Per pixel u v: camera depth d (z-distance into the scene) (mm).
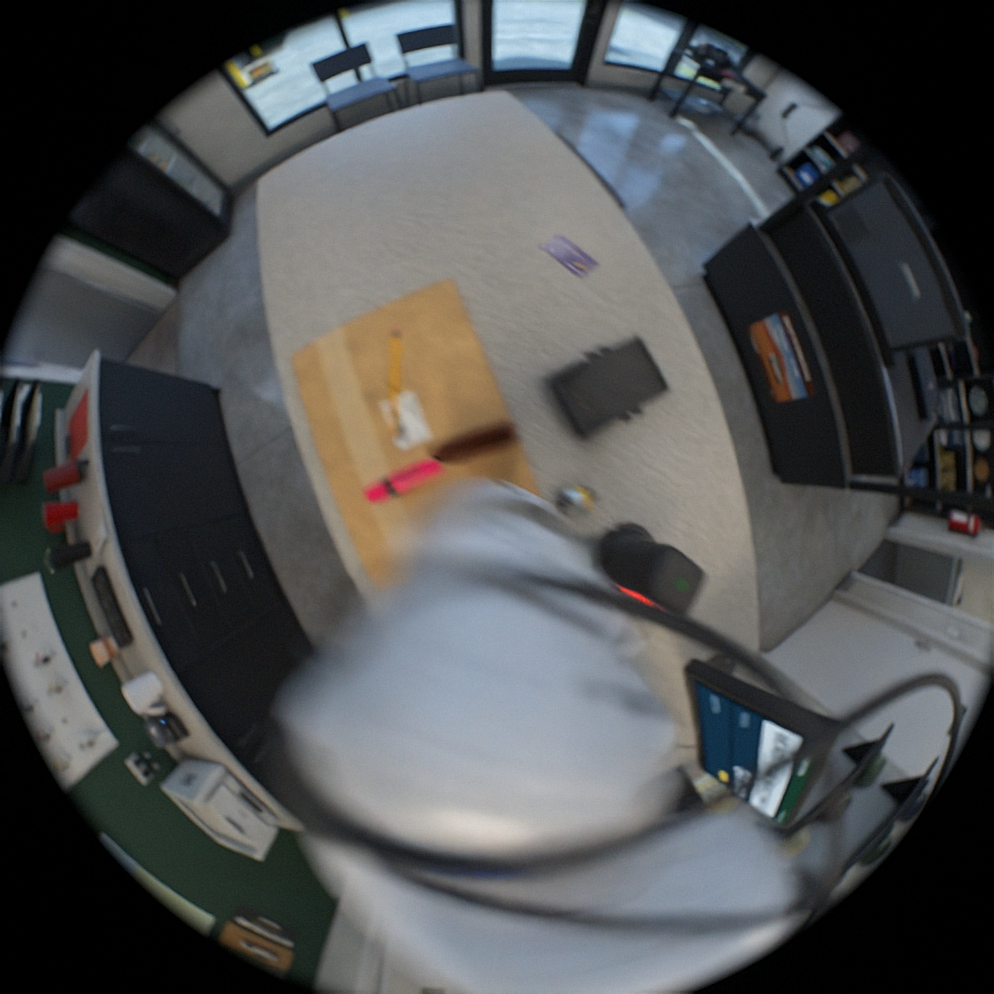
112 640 503
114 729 342
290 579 1433
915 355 457
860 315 519
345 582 1440
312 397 423
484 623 51
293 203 367
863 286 444
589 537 463
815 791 524
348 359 418
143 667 547
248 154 782
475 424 435
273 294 398
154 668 545
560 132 1113
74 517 447
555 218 397
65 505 398
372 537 451
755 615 493
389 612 69
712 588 481
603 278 413
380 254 399
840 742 636
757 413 1380
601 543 150
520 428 442
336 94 614
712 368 1348
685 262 1267
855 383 693
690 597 315
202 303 1203
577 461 449
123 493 594
